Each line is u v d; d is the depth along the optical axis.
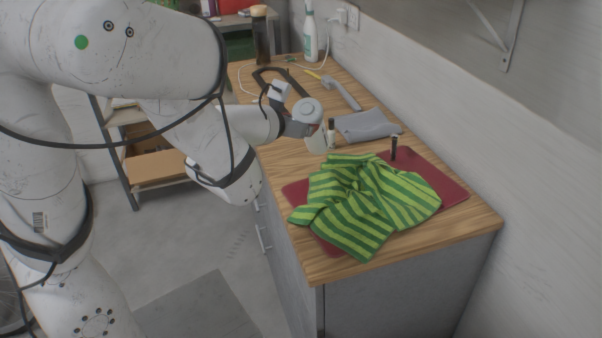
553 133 0.645
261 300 1.697
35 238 0.319
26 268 0.401
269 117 0.652
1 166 0.280
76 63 0.257
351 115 1.202
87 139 2.252
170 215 2.171
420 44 0.993
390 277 0.808
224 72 0.394
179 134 0.489
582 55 0.553
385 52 1.190
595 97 0.548
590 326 0.631
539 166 0.693
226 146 0.521
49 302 0.365
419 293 0.894
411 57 1.051
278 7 2.174
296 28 2.120
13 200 0.297
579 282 0.644
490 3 0.718
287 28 2.264
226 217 2.147
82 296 0.374
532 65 0.657
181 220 2.135
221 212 2.182
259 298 1.706
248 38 1.944
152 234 2.049
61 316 0.360
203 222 2.118
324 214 0.797
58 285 0.374
